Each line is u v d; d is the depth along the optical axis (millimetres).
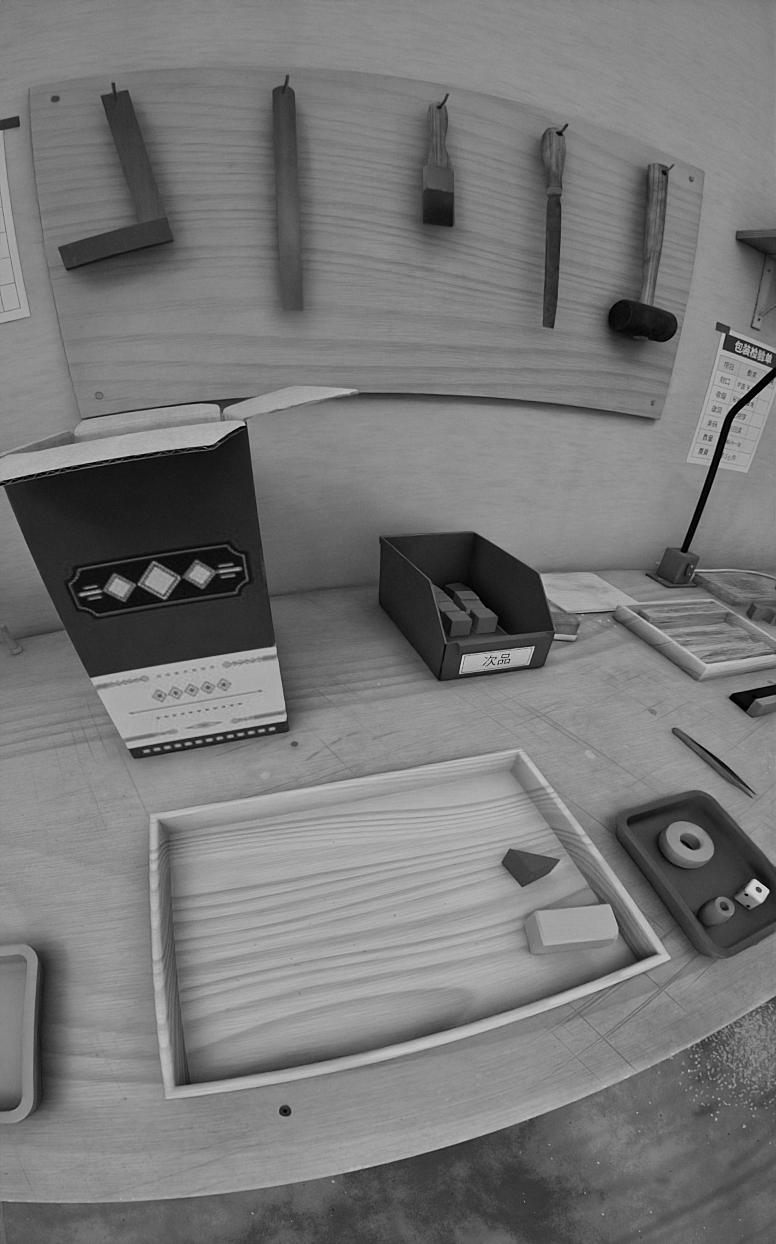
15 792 433
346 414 569
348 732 496
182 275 372
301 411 553
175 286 381
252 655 409
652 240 359
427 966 305
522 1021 274
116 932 326
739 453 707
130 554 310
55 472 193
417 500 697
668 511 798
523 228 372
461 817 404
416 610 573
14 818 408
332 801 411
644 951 287
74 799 427
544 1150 680
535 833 388
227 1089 220
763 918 308
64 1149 203
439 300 449
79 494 266
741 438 680
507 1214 587
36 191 244
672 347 522
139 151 225
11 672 606
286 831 396
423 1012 280
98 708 535
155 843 352
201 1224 580
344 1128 226
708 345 528
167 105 189
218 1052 259
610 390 578
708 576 816
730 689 554
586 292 449
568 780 439
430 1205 615
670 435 665
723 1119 662
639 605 683
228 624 378
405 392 547
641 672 581
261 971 303
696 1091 723
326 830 396
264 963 308
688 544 764
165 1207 600
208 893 350
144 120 200
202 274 377
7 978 287
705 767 446
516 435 636
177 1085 222
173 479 278
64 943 316
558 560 846
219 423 231
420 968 304
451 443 631
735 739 478
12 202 246
